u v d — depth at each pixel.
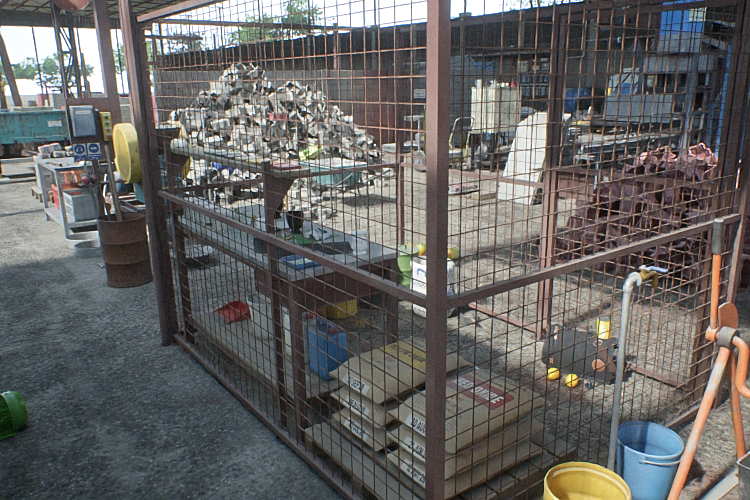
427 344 1.855
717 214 2.985
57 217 7.254
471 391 2.471
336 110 10.900
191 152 3.375
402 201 5.010
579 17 3.415
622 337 2.264
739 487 2.425
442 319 1.820
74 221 7.024
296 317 2.728
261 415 3.057
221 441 2.963
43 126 10.516
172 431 3.056
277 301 2.775
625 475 2.494
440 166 1.691
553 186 3.755
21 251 6.442
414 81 15.165
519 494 2.286
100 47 8.388
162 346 4.048
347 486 2.508
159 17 3.310
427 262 1.788
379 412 2.594
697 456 2.783
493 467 2.406
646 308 4.566
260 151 9.343
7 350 4.028
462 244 6.421
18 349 4.040
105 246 5.169
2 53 13.635
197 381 3.564
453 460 2.261
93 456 2.861
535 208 8.130
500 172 11.297
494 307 4.366
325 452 2.680
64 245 6.655
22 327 4.408
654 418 3.098
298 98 10.926
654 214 5.368
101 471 2.749
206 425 3.104
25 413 3.071
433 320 1.812
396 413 2.427
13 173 12.255
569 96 19.051
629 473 2.472
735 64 2.818
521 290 4.999
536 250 5.868
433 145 1.679
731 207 2.962
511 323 4.329
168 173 3.618
